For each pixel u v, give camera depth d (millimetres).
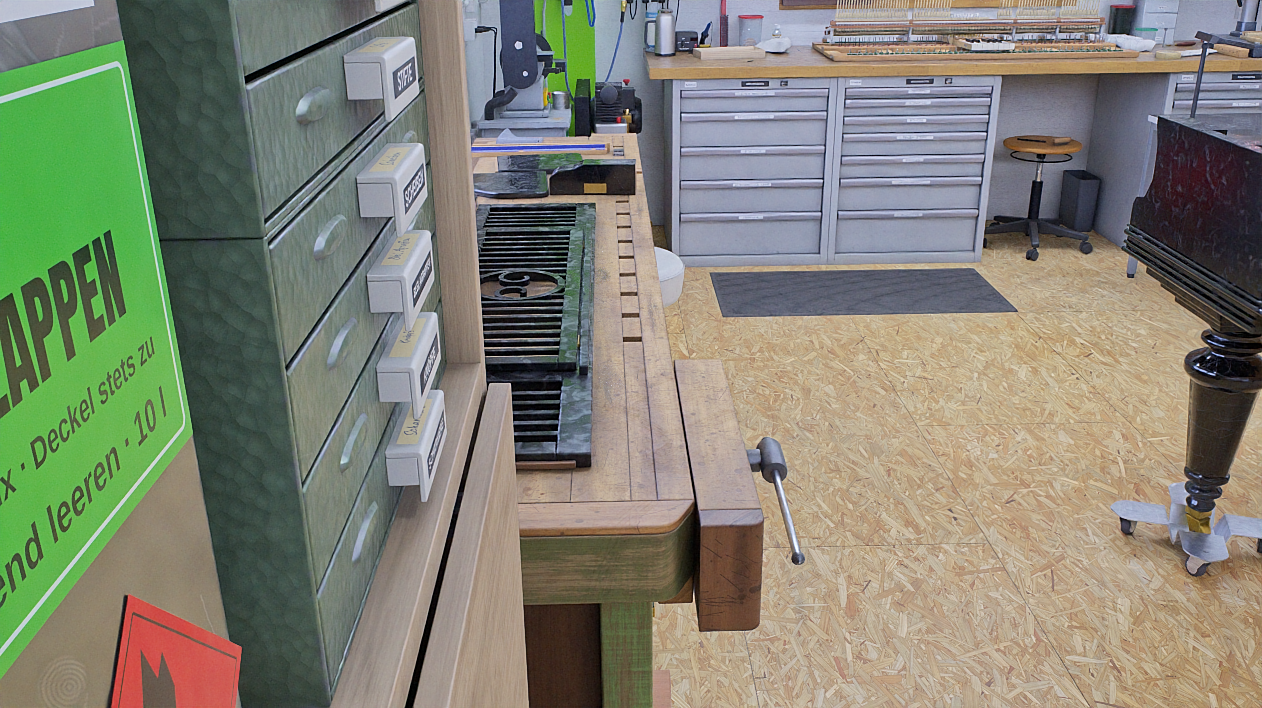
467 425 771
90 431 274
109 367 285
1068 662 2380
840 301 4572
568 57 5211
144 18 375
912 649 2427
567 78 4954
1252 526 2745
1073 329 4257
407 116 704
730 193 4948
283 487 445
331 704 489
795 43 5406
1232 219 2335
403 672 521
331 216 505
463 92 784
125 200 296
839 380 3819
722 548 1280
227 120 388
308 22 471
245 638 472
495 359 1648
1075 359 3974
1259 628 2484
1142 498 3036
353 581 534
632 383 1650
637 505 1310
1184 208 2528
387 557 601
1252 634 2464
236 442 437
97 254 280
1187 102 4820
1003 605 2576
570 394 1560
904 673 2351
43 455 251
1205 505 2732
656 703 1832
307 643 473
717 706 2259
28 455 245
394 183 557
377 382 598
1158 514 2803
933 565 2737
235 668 376
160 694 313
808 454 3302
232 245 407
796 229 5018
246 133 390
